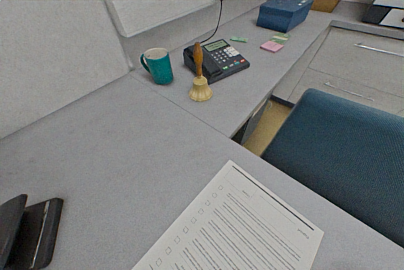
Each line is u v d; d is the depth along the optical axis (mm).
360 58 866
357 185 259
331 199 319
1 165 344
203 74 497
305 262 228
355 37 825
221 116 416
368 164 226
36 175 327
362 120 197
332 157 254
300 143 275
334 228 253
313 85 1123
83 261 237
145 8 452
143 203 286
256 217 265
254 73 537
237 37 721
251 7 988
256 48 651
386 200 244
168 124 404
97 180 316
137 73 560
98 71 491
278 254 234
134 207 282
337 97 213
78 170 331
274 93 1385
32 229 252
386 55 794
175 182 308
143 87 507
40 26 348
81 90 482
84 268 232
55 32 372
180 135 380
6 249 193
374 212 274
